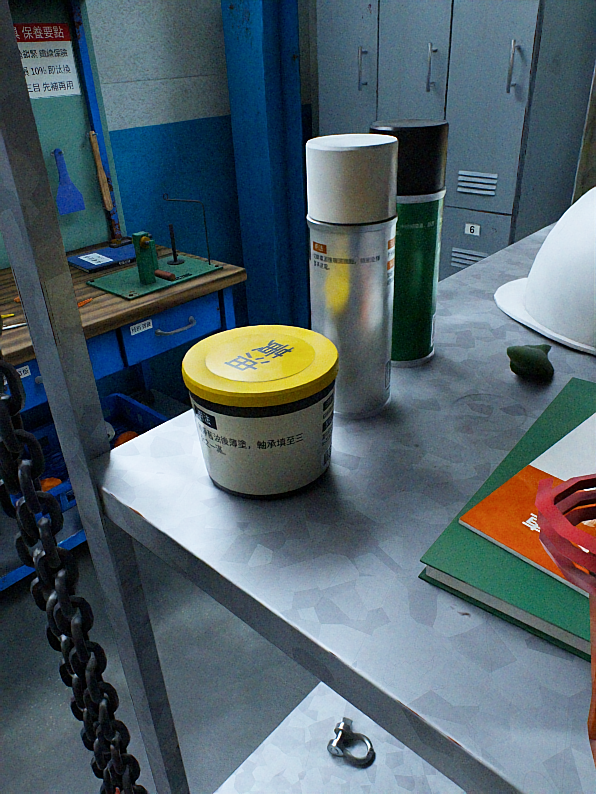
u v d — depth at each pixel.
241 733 1.503
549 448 0.422
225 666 1.668
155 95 2.350
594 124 0.990
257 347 0.421
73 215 2.233
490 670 0.296
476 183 2.052
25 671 1.679
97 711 0.447
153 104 2.355
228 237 2.833
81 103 2.131
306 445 0.399
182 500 0.417
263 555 0.369
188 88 2.445
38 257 0.388
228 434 0.388
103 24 2.126
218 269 2.003
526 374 0.542
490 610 0.325
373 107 2.199
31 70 1.981
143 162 2.399
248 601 0.348
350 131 2.302
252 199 2.552
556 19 1.808
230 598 0.362
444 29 1.927
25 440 0.337
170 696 1.597
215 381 0.380
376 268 0.442
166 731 0.641
